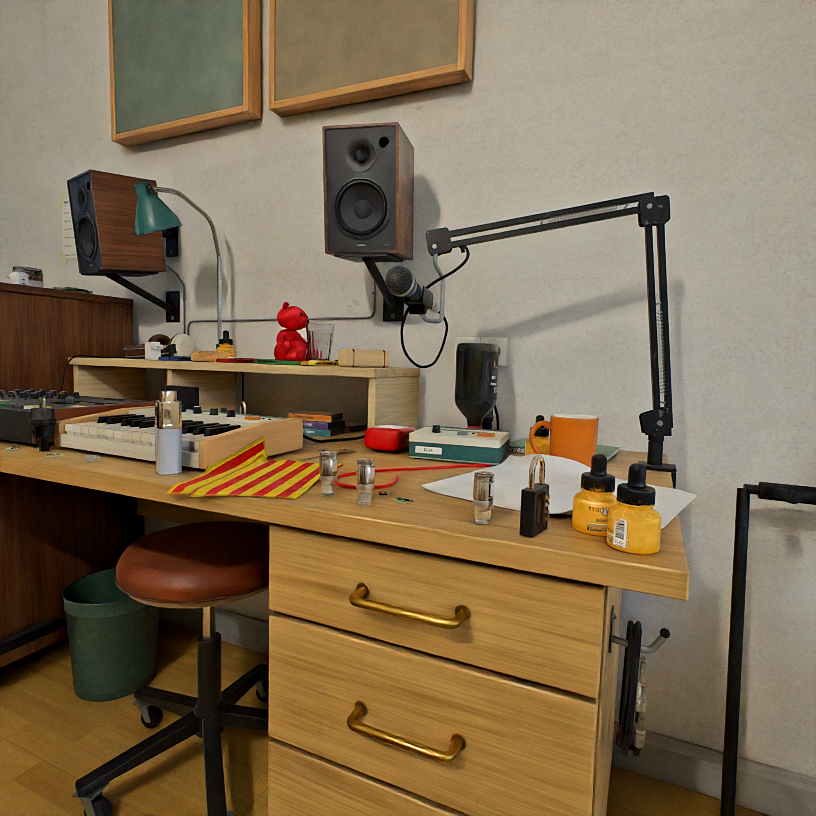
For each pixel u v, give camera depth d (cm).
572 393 122.7
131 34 163.6
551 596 55.3
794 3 101.0
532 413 126.8
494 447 93.9
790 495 88.1
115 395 164.5
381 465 92.6
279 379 157.1
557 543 55.0
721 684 113.9
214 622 117.2
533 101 122.0
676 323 112.9
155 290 175.7
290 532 68.9
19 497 147.7
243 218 158.7
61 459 90.4
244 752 124.0
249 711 120.1
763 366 106.9
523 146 123.6
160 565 102.8
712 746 115.4
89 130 183.8
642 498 52.4
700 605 114.5
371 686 65.3
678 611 116.4
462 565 59.2
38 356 150.0
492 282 128.7
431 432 101.2
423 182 134.4
